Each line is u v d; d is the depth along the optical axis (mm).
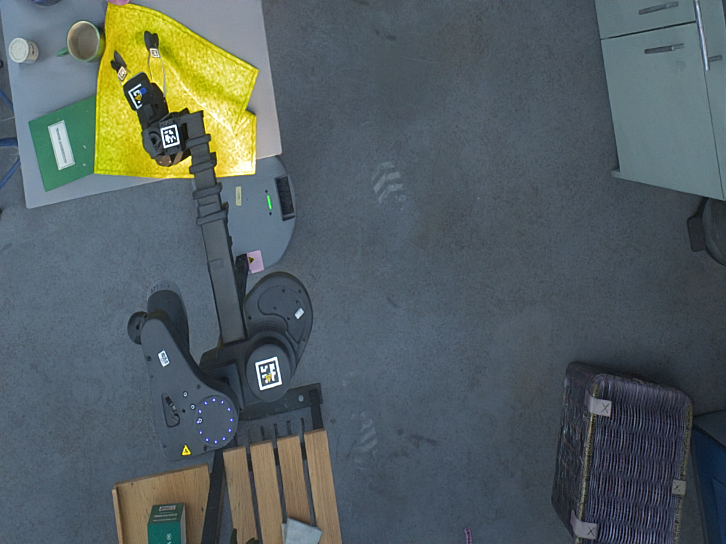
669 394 2387
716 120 1953
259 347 1363
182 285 2658
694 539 2638
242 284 2104
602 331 2654
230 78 1930
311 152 2668
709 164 2013
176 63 1914
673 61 2119
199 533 2145
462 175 2666
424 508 2641
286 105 2672
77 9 1938
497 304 2656
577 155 2668
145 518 2146
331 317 2655
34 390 2650
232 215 2504
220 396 1253
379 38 2677
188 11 1937
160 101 1583
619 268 2659
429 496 2642
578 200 2664
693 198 2665
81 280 2658
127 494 2148
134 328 1385
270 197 2505
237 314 1426
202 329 2654
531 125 2670
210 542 1831
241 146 1926
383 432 2647
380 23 2678
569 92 2673
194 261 2660
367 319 2655
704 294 2657
